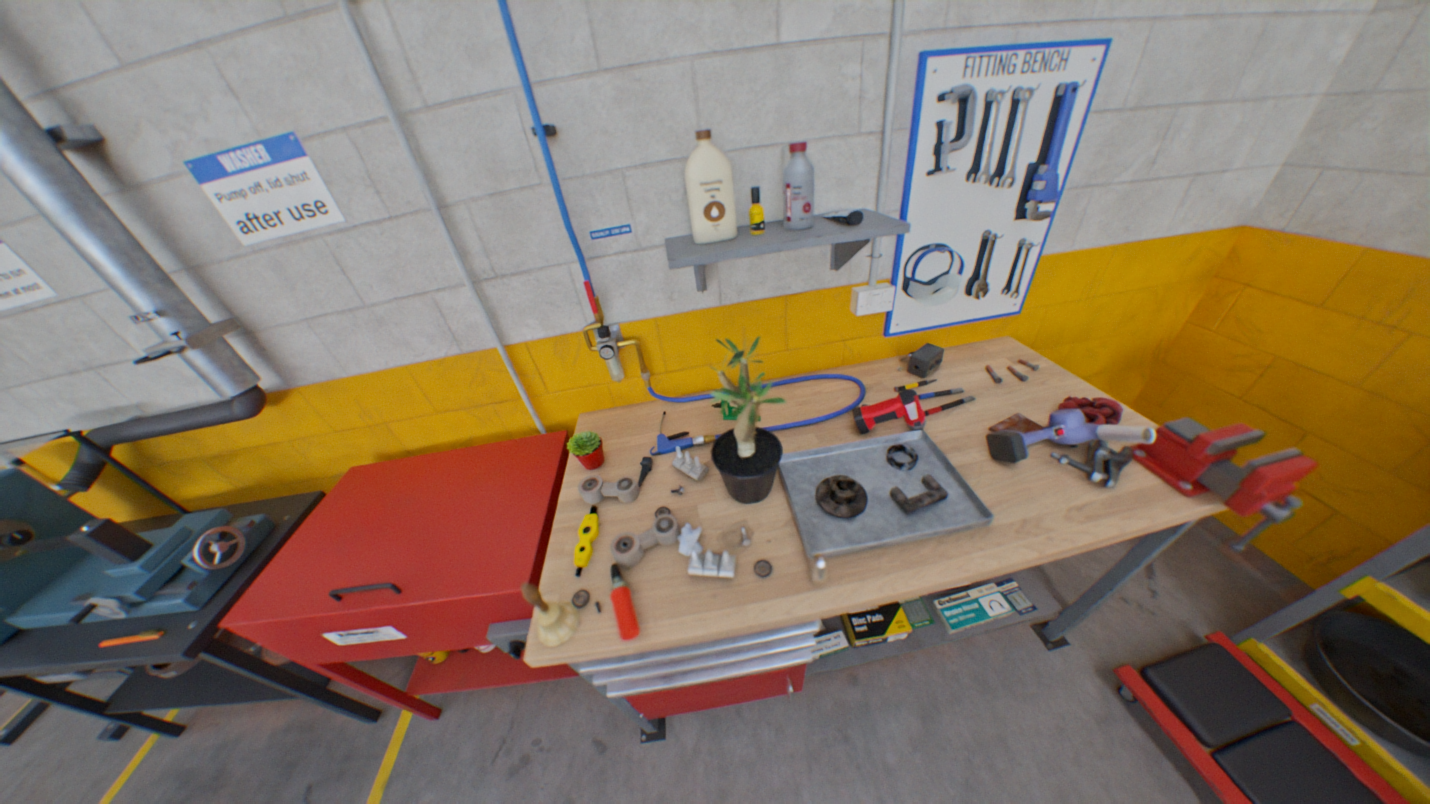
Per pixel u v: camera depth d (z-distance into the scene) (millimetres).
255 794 1089
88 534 778
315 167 766
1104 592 983
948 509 766
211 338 830
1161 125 918
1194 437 684
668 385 1230
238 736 1237
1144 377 1518
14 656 797
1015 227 1032
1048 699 1073
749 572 726
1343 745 780
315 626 783
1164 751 918
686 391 1253
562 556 808
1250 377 1184
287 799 1077
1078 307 1249
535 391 1183
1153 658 1097
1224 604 1172
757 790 1019
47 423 1016
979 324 1239
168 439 1110
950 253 1057
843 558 720
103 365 940
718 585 712
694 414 1164
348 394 1103
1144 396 1551
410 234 876
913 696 1151
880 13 736
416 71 701
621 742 1157
